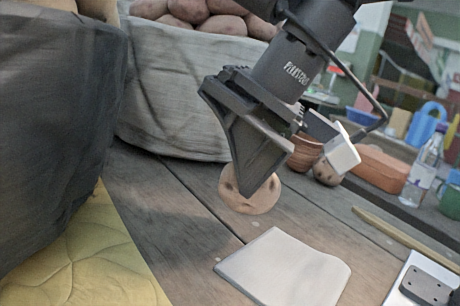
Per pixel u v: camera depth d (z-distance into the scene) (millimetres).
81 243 247
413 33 3263
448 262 362
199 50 421
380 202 620
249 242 335
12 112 130
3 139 127
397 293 273
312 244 362
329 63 2918
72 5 184
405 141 2136
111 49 244
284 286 264
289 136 316
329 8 205
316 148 599
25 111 140
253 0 231
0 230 142
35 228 185
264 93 235
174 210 360
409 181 601
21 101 134
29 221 168
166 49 421
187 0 415
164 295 221
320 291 261
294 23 222
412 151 1913
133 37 429
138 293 213
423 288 273
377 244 402
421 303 255
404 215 573
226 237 333
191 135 475
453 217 581
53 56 150
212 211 388
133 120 466
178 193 406
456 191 575
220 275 267
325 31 214
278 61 232
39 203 173
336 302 257
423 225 537
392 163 674
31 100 143
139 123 464
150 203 359
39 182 167
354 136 244
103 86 247
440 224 537
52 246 227
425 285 279
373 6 2605
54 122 172
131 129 487
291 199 486
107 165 424
